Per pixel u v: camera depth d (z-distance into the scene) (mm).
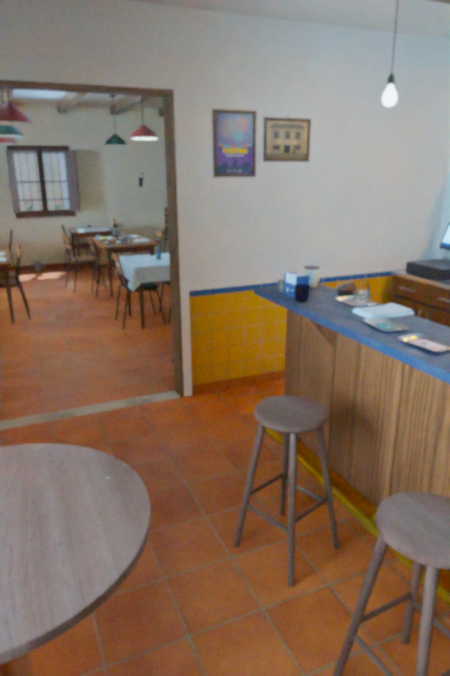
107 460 1258
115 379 4543
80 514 1060
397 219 4546
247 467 3175
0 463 1249
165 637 2018
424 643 1465
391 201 4465
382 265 4623
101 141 9662
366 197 4350
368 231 4457
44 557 942
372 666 1894
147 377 4582
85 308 6934
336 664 1817
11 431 3640
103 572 906
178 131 3575
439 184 4624
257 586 2263
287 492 2925
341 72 3940
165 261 6042
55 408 3991
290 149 3941
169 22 3357
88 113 9439
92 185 9817
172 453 3339
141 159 10043
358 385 2575
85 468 1225
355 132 4134
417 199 4572
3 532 1008
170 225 3833
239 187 3870
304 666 1896
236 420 3777
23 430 3653
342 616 2107
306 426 2135
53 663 1914
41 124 9185
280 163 3949
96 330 5961
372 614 1761
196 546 2508
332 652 1950
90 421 3778
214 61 3540
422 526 1532
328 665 1899
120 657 1936
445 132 4489
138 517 1049
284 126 3869
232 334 4199
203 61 3511
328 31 3807
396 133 4291
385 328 2216
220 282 4028
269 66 3703
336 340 2698
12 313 6236
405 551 1439
